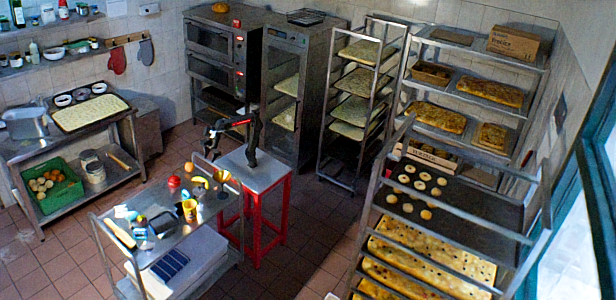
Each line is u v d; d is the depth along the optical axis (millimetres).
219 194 2106
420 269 1353
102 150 3290
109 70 3248
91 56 2797
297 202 3197
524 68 2270
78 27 2874
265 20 3593
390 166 3320
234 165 2399
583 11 1676
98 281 2203
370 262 1534
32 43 2417
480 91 2589
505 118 2865
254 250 2398
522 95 2563
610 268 625
